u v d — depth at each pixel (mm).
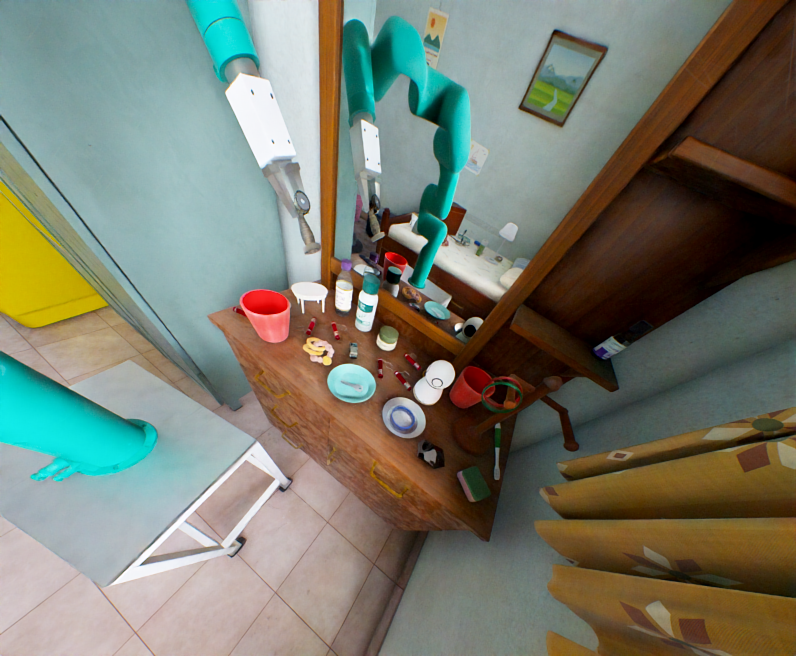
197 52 411
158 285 570
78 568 317
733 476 193
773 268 295
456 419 560
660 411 420
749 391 324
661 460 269
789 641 133
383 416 490
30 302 1014
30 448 292
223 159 527
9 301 965
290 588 807
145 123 412
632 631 215
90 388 455
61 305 1100
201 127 469
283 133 384
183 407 487
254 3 428
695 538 186
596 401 526
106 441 352
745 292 319
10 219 879
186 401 496
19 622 607
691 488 217
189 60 409
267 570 816
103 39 338
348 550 926
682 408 389
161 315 615
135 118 400
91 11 320
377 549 959
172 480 407
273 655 705
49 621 622
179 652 656
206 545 667
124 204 448
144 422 439
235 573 787
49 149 355
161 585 721
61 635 615
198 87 436
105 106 371
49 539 324
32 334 1052
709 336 364
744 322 335
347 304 645
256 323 472
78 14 314
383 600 865
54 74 325
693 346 381
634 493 256
